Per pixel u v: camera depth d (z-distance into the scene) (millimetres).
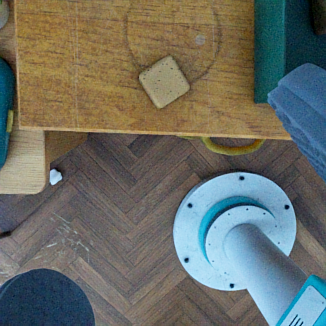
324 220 1319
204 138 372
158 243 1261
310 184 1281
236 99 257
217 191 1196
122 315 1305
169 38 242
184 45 245
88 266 1249
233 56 250
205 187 1188
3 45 386
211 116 257
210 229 1121
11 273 1222
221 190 1197
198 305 1333
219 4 242
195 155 1209
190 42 245
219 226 1122
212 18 243
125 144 1173
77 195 1190
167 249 1270
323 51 254
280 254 895
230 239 1088
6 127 377
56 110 244
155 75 225
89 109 246
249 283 878
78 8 232
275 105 63
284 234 1259
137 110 250
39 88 240
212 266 1157
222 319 1359
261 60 237
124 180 1198
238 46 249
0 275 1219
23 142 410
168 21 240
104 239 1235
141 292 1294
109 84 244
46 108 243
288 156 1248
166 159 1200
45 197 1179
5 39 385
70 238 1220
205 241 1135
